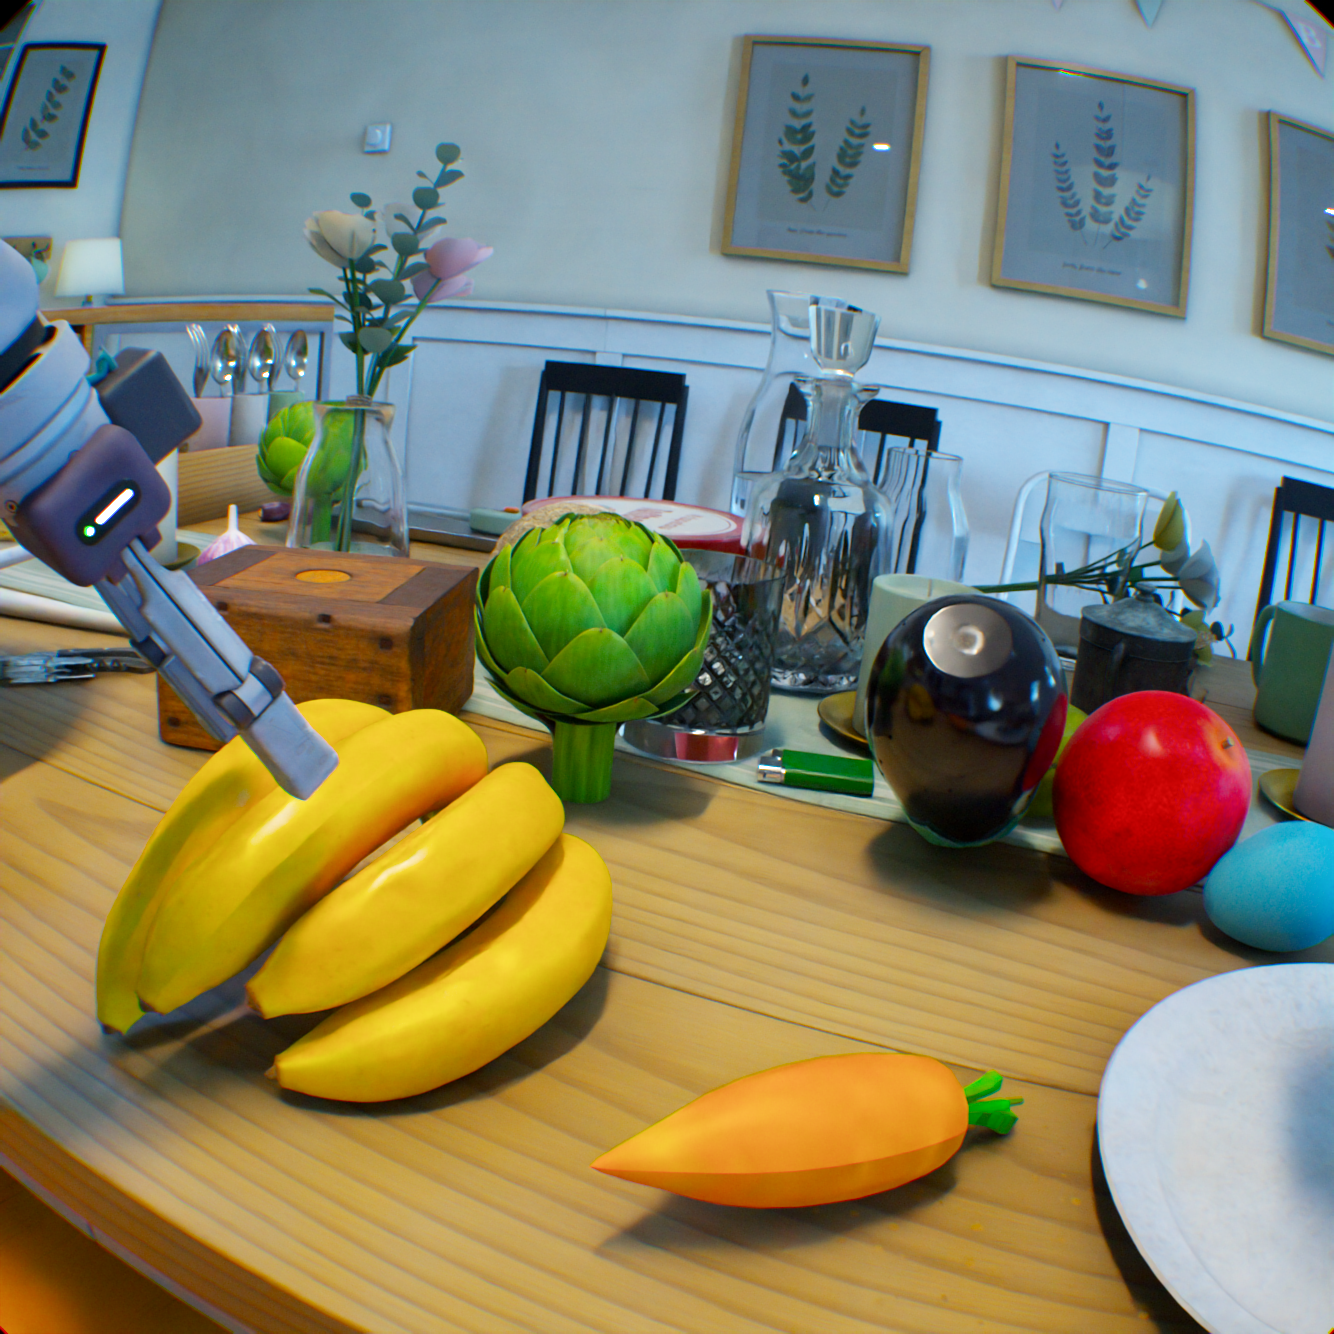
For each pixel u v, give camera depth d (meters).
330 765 0.303
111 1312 0.362
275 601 0.521
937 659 0.426
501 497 2.987
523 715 0.644
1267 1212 0.270
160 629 0.258
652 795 0.558
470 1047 0.315
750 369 2.648
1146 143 2.146
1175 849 0.445
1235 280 2.167
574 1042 0.356
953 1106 0.290
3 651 0.656
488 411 2.937
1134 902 0.485
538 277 2.791
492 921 0.351
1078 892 0.492
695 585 0.506
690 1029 0.370
